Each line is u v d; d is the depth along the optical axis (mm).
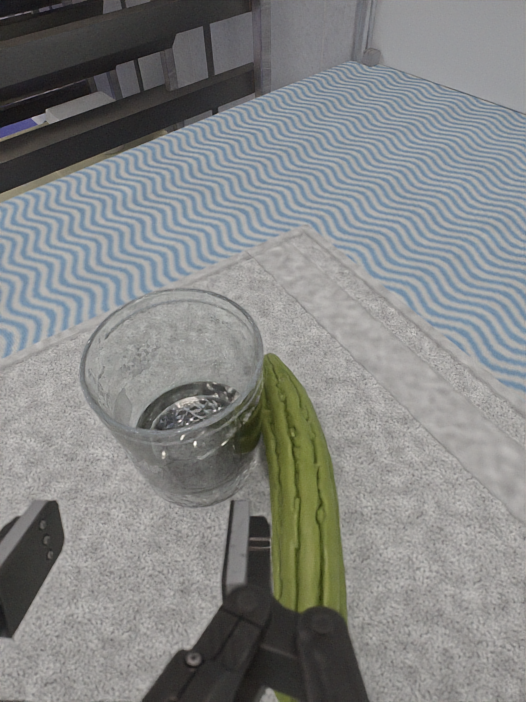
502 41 516
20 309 363
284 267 376
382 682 200
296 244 394
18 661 210
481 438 273
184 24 716
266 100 588
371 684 200
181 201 450
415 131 522
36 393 306
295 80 884
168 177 479
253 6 765
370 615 217
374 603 220
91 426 288
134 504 255
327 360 314
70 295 371
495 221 411
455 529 240
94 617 221
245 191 457
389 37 618
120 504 256
